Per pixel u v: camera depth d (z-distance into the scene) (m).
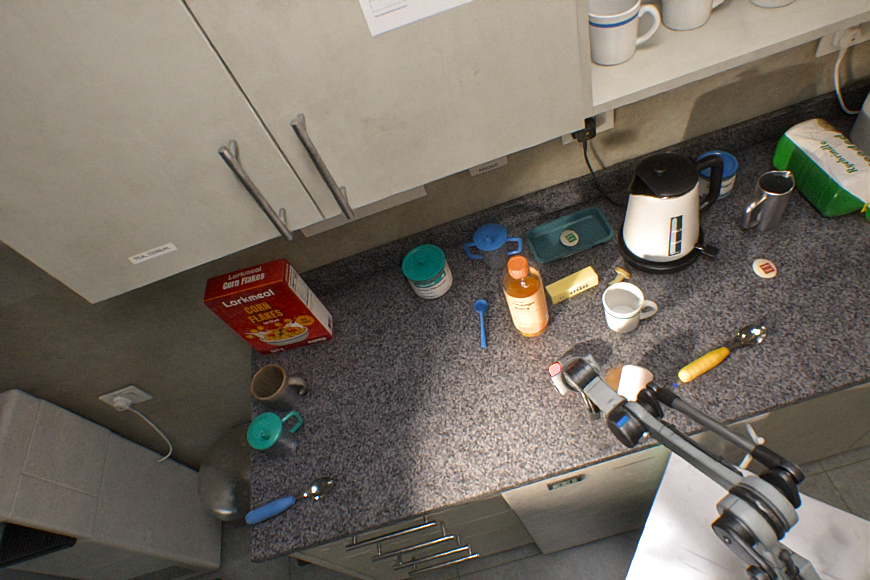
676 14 0.779
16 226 0.691
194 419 1.808
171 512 1.802
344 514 1.052
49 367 1.436
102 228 0.723
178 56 0.568
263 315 1.190
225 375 1.640
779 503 0.551
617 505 1.347
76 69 0.556
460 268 1.318
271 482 1.131
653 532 0.904
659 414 0.737
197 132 0.643
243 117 0.640
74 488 1.466
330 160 0.715
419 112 0.685
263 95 0.624
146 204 0.708
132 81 0.579
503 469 1.020
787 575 0.570
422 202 1.249
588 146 1.217
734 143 1.273
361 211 1.224
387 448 1.106
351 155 0.716
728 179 1.182
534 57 0.657
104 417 1.685
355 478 1.087
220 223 0.760
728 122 1.244
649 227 1.083
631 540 1.679
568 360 0.881
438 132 0.715
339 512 1.057
